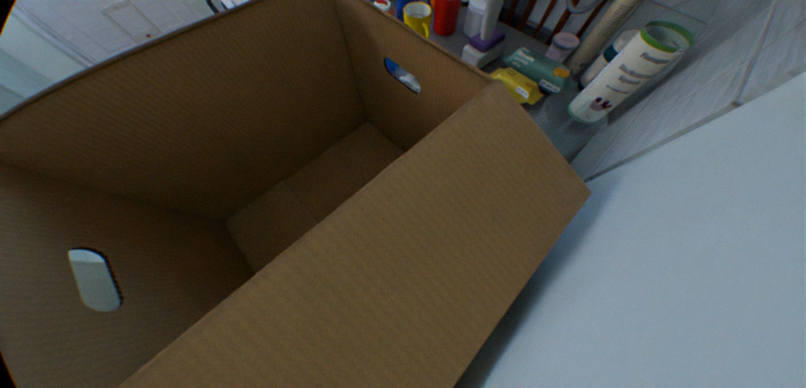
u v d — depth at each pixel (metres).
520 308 0.203
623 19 0.470
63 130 0.228
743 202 0.112
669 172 0.182
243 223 0.468
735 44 0.256
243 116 0.351
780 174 0.106
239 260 0.418
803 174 0.097
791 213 0.090
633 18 0.549
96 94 0.228
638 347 0.100
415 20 0.554
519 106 0.213
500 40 0.578
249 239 0.454
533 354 0.147
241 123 0.356
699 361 0.080
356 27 0.334
